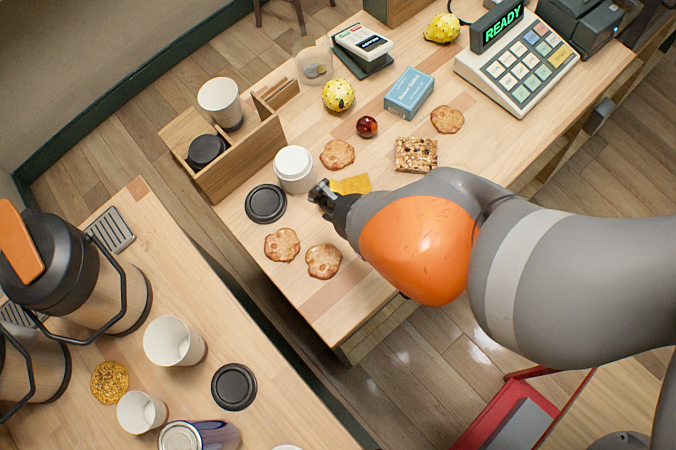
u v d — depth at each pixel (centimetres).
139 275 92.4
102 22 189.2
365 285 92.2
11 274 65.7
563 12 101.0
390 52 112.4
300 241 96.8
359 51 102.9
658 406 24.0
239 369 87.0
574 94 103.6
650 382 81.0
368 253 57.3
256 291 189.5
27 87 183.8
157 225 101.4
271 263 95.7
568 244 33.7
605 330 31.5
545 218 37.6
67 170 221.6
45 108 199.0
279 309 185.9
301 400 85.4
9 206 65.6
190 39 231.9
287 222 98.6
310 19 240.3
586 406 81.2
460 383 168.9
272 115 93.1
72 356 92.3
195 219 203.8
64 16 173.2
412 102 101.1
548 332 33.6
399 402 168.7
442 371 171.3
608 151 196.7
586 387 82.5
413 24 115.2
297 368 122.2
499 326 38.0
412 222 50.8
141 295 90.5
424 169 98.1
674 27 165.9
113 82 218.5
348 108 107.4
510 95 100.6
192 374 88.9
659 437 22.5
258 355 89.2
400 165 98.8
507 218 40.1
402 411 167.4
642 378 81.5
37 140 207.9
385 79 109.5
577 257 32.8
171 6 209.6
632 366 82.6
